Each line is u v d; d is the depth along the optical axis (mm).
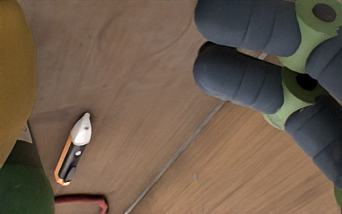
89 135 503
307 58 116
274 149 559
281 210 565
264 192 587
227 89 121
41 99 433
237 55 123
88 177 679
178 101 565
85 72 422
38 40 355
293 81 123
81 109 482
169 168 790
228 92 122
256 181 597
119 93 485
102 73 435
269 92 122
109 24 373
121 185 781
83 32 369
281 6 112
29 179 194
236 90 122
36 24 338
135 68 452
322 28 110
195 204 735
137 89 493
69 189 692
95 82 445
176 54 460
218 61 120
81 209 812
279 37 112
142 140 633
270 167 570
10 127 99
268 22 111
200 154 700
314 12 112
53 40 363
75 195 722
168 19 400
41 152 537
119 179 747
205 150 687
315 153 122
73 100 459
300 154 523
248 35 112
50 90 426
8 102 96
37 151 214
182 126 647
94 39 383
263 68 122
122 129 572
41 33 349
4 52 93
